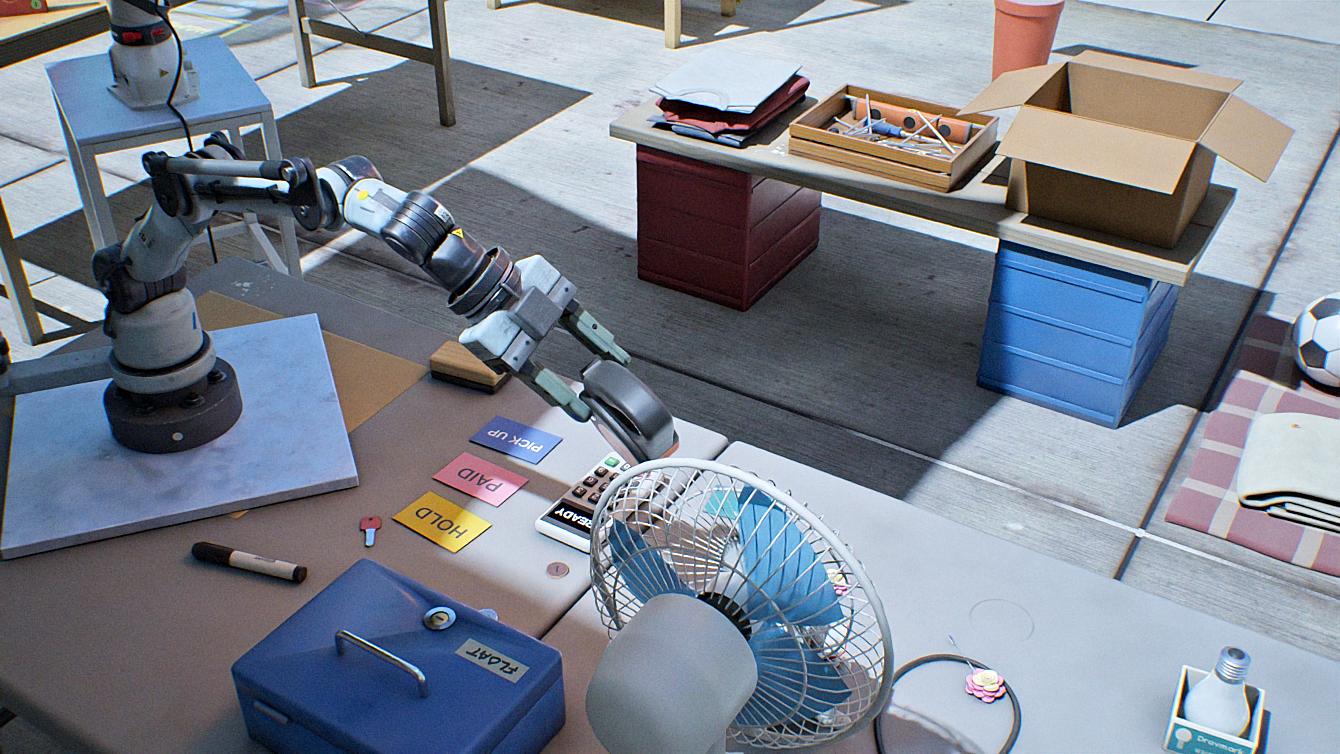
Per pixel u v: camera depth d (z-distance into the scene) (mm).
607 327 3244
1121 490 2713
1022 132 2656
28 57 2892
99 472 1545
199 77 2809
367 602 1256
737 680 924
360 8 5256
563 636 1349
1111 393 2845
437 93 4219
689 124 3137
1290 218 3730
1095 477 2749
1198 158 2610
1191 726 1197
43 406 1657
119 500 1502
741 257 3219
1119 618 1370
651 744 893
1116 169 2547
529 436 1631
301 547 1463
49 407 1656
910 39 4954
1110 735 1241
